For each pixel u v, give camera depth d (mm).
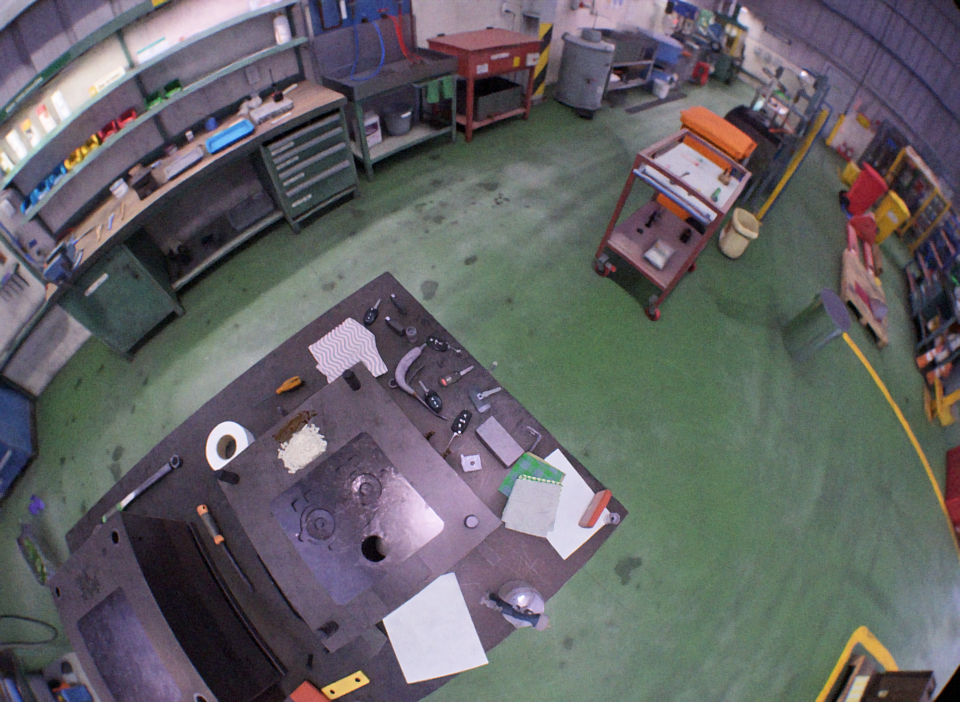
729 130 1749
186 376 1747
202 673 353
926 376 1749
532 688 1044
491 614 710
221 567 712
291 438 768
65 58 508
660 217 2013
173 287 1928
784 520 1347
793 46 4371
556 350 1894
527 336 1933
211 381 1741
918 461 1308
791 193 3107
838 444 1539
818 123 1553
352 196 2505
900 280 2616
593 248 2282
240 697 374
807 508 1357
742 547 1310
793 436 1604
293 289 2065
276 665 568
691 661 1024
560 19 2971
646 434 1660
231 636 528
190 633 422
